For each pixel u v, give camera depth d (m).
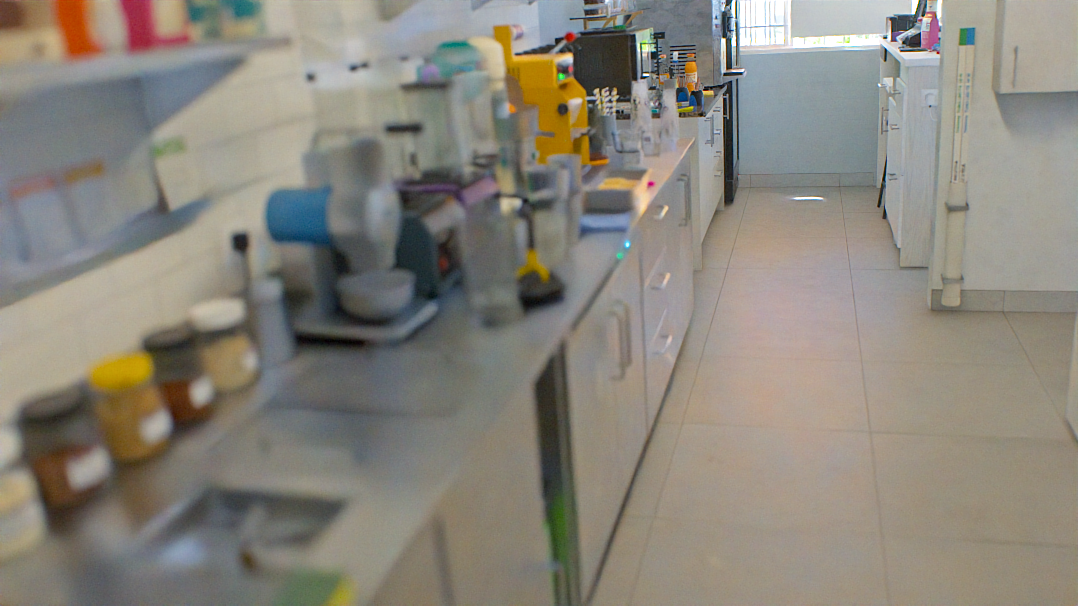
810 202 6.617
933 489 2.879
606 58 4.166
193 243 1.792
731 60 6.329
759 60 6.911
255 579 1.110
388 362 1.761
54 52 1.203
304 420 1.553
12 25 1.157
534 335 1.838
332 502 1.295
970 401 3.438
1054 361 3.719
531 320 1.924
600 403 2.361
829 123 6.925
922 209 4.928
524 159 2.963
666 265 3.413
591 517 2.286
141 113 1.641
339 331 1.869
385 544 1.164
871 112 6.821
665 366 3.433
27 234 1.384
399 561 1.149
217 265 1.867
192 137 1.781
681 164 3.600
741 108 7.058
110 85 1.564
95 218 1.518
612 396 2.505
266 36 1.573
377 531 1.194
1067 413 3.144
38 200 1.411
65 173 1.468
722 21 5.840
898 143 5.034
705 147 5.344
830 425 3.344
